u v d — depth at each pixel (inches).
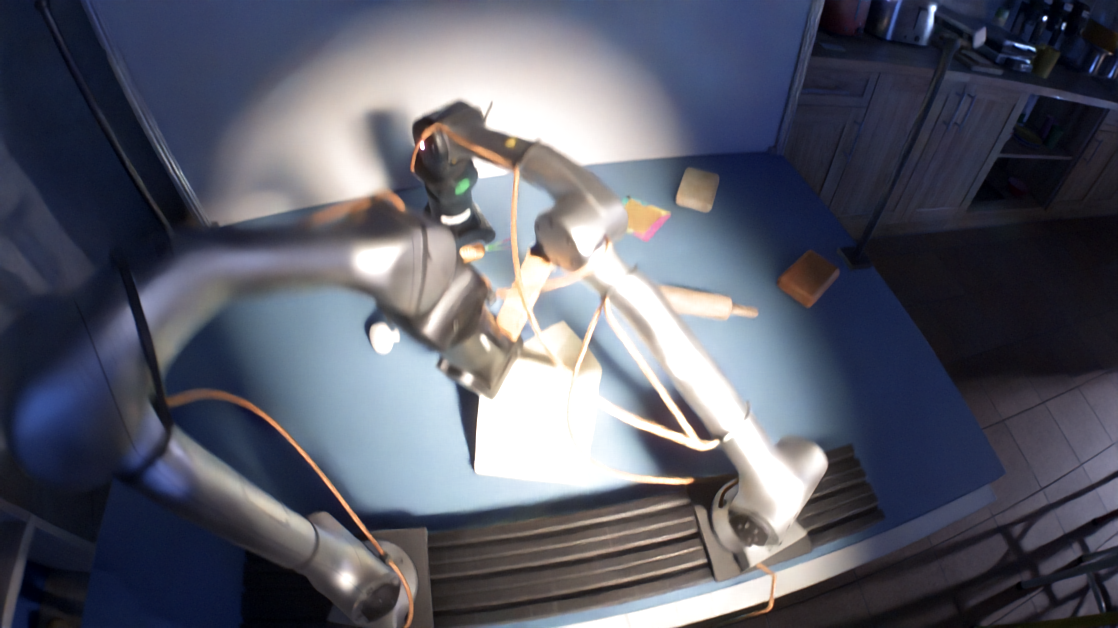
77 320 5.59
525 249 37.10
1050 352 62.47
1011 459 51.22
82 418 5.59
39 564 28.04
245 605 18.80
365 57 32.94
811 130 58.18
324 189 40.94
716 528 21.24
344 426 27.38
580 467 24.98
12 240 31.60
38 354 5.12
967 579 42.15
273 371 29.91
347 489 24.79
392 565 18.77
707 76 39.38
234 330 32.27
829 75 51.65
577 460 25.07
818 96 53.87
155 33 26.43
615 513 22.57
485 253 36.90
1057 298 70.66
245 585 19.47
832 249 37.00
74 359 5.42
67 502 34.46
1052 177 75.82
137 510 22.77
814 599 43.47
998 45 54.01
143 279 6.53
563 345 31.07
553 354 15.93
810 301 32.17
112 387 5.99
